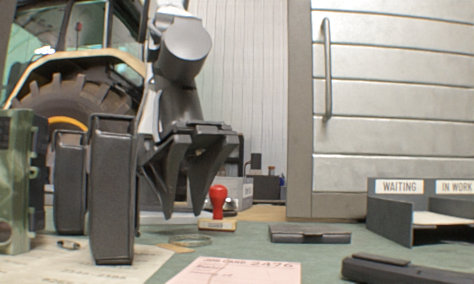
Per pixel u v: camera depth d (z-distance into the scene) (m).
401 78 0.694
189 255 0.380
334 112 0.702
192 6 8.250
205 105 8.043
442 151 0.676
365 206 0.681
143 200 0.681
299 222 0.714
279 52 7.989
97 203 0.304
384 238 0.504
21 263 0.281
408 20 0.701
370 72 0.701
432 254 0.376
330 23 0.715
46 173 0.376
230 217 0.781
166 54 0.396
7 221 0.300
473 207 0.451
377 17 0.707
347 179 0.690
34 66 3.755
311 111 0.703
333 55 0.710
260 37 8.053
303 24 0.716
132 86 5.020
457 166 0.671
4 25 0.963
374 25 0.707
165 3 0.582
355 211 0.682
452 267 0.309
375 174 0.686
